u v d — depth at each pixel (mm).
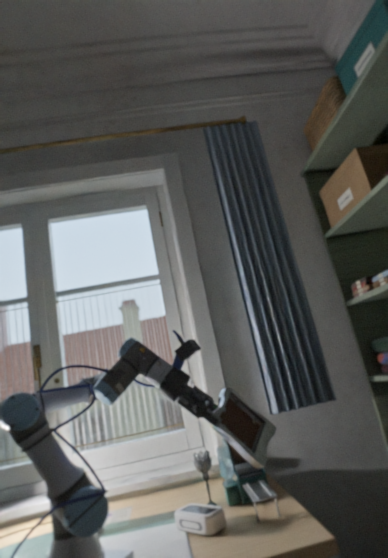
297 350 1485
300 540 773
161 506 1176
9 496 1426
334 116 1502
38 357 1569
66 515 692
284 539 791
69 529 688
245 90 1929
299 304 1550
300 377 1463
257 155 1722
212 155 1718
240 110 1890
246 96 1894
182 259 1620
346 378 1545
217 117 1866
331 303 1633
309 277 1660
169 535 933
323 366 1471
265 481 1064
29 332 1607
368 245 1682
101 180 1722
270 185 1692
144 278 1728
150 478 1367
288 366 1473
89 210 1791
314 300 1631
